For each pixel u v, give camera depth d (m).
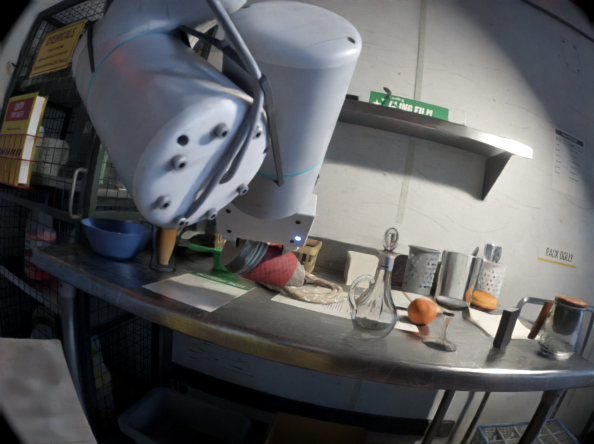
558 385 0.385
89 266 0.536
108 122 0.165
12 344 0.243
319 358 0.441
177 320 0.469
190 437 0.920
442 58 1.067
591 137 0.969
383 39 1.095
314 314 0.592
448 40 1.057
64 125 1.265
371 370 0.431
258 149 0.204
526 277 1.052
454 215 1.089
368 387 1.152
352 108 0.869
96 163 0.729
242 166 0.204
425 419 1.115
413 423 1.109
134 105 0.154
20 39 0.773
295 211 0.331
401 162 1.109
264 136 0.199
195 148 0.159
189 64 0.170
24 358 0.234
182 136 0.154
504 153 0.897
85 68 0.184
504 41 1.017
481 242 1.077
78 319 0.761
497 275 0.899
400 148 1.108
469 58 1.049
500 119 1.045
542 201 1.031
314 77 0.184
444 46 1.062
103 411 0.931
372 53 1.105
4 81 0.787
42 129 1.005
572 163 0.996
